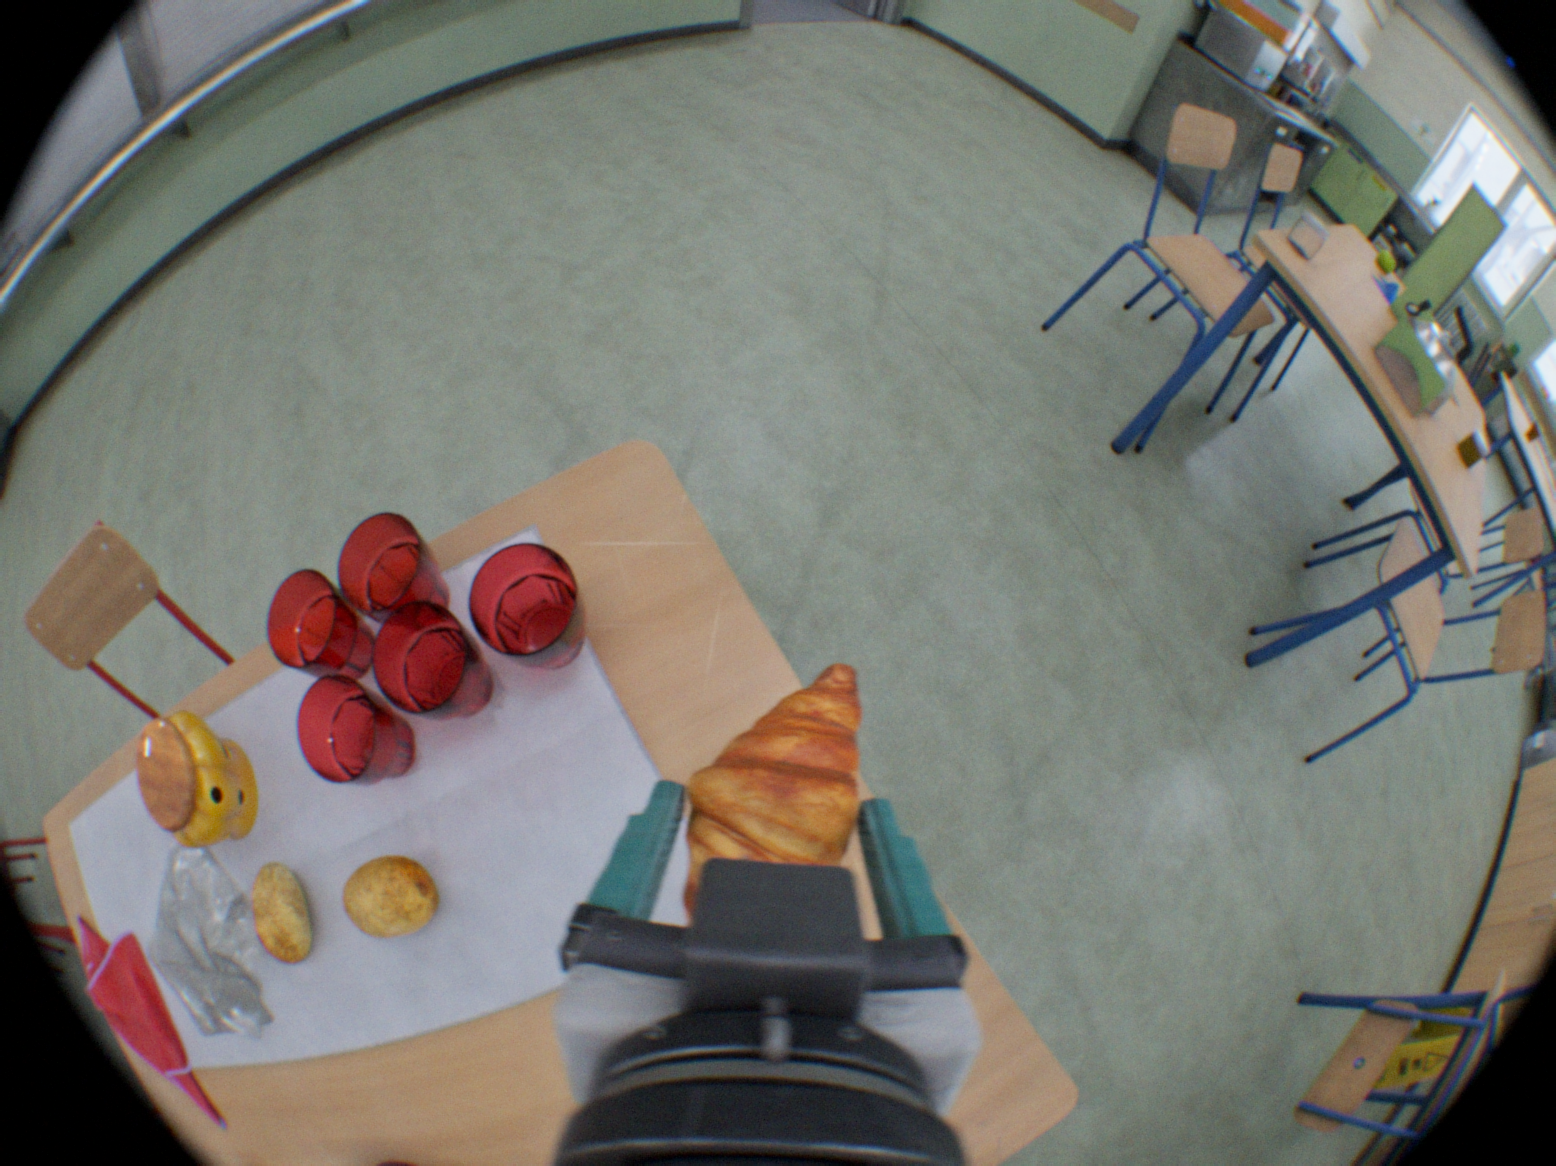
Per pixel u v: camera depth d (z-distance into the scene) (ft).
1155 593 4.349
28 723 1.863
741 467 4.302
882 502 4.333
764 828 0.661
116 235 3.314
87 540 1.084
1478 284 6.996
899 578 4.119
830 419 4.560
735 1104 0.182
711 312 4.861
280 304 4.495
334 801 1.285
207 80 2.905
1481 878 3.277
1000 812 3.557
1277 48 4.196
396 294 4.645
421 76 5.744
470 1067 1.030
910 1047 0.274
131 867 0.880
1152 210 3.760
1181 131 3.119
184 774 0.890
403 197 5.289
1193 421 5.223
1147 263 3.869
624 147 5.862
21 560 2.475
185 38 2.047
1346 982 2.900
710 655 1.643
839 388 4.690
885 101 7.080
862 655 3.877
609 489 1.798
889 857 0.591
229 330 4.298
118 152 2.317
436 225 5.086
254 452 3.809
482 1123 0.937
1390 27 4.589
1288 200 8.133
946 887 3.328
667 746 1.530
